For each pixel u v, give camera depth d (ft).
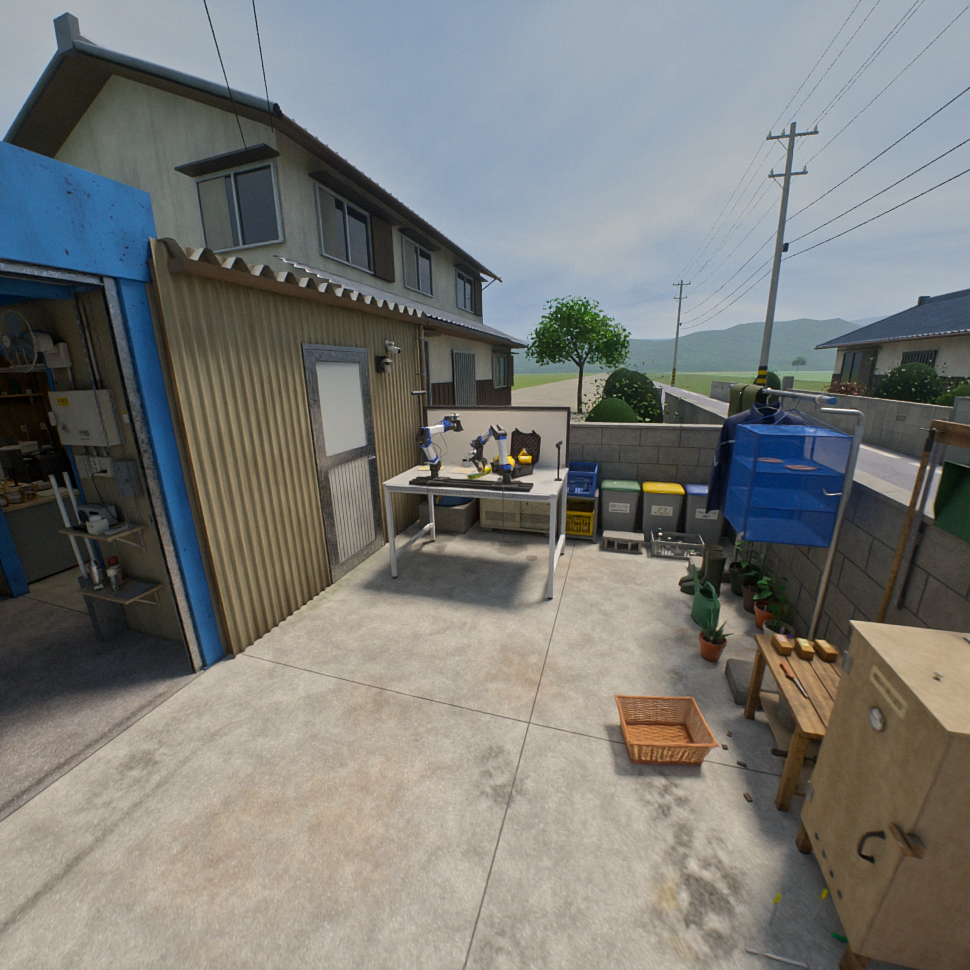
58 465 18.539
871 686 3.782
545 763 6.182
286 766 6.177
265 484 9.228
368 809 5.539
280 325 9.275
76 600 10.937
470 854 4.980
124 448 7.961
